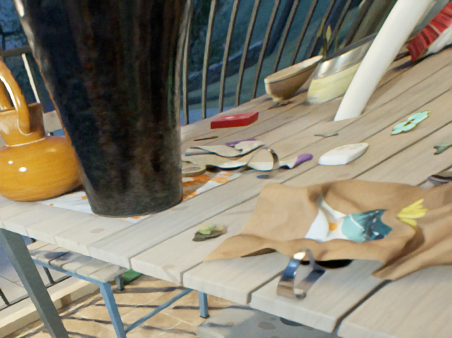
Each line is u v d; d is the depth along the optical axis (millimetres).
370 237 340
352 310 303
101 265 999
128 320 1476
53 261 1074
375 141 602
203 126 993
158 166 477
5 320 1540
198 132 935
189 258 407
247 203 502
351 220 370
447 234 296
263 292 332
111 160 466
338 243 334
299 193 378
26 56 1082
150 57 386
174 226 483
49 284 1571
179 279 394
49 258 1096
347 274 331
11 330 1545
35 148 596
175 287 1609
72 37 373
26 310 1574
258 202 417
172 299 1225
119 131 434
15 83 532
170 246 439
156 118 432
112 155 460
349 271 334
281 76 990
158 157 468
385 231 324
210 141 833
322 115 809
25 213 641
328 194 403
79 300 1667
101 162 472
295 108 924
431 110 633
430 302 283
